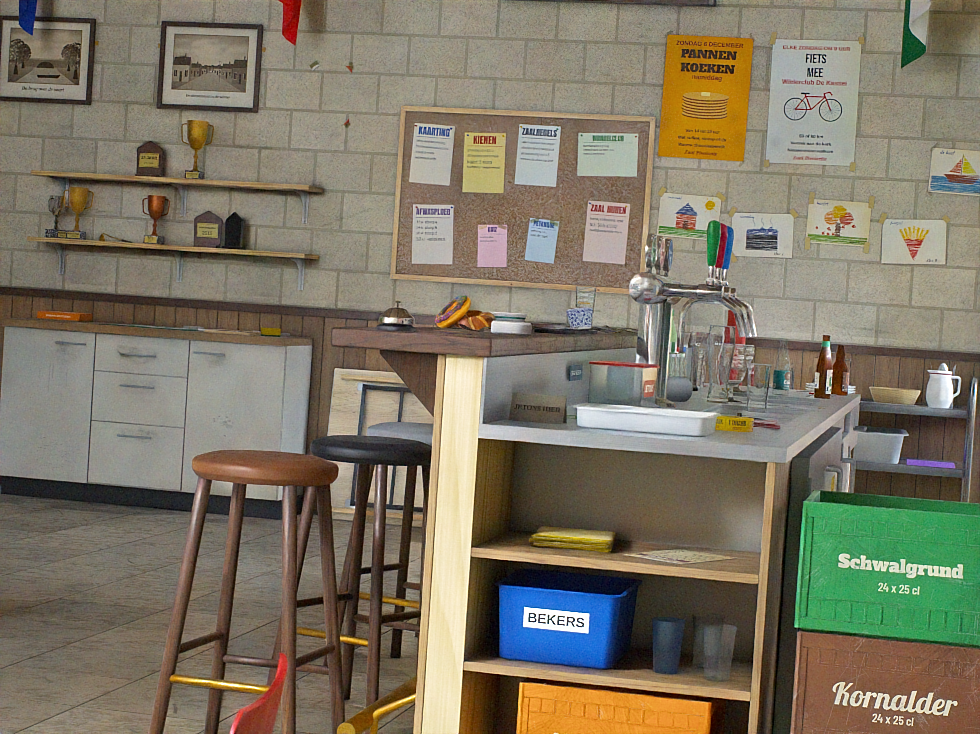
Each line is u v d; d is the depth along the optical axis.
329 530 4.801
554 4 9.934
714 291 5.243
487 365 4.201
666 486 4.496
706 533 4.477
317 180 10.227
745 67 9.725
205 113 10.354
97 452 10.053
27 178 10.584
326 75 10.204
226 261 10.345
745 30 9.725
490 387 4.244
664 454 4.495
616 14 9.866
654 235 5.282
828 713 4.069
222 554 8.540
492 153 10.004
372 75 10.150
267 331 9.915
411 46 10.102
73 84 10.505
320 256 10.229
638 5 9.840
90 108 10.496
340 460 5.307
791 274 9.699
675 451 4.107
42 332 10.108
